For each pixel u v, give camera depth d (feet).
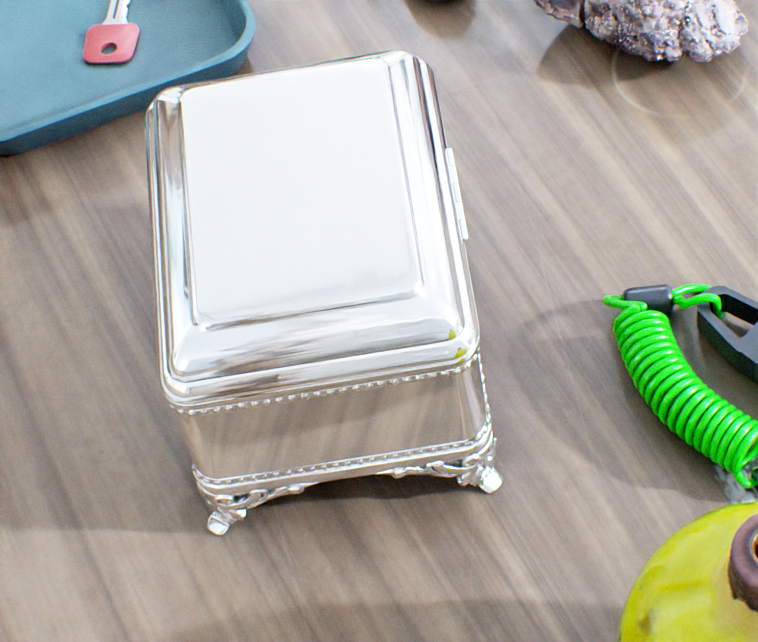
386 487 2.318
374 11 2.772
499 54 2.696
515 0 2.752
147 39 2.778
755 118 2.576
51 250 2.590
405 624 2.210
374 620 2.218
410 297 2.069
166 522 2.326
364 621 2.218
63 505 2.357
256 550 2.289
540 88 2.650
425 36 2.732
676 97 2.613
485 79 2.672
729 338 2.323
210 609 2.251
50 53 2.787
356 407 2.139
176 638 2.234
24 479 2.385
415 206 2.142
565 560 2.232
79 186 2.650
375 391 2.119
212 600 2.257
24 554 2.323
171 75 2.648
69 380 2.464
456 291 2.098
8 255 2.595
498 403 2.367
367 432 2.179
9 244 2.606
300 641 2.213
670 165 2.546
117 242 2.584
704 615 1.857
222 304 2.083
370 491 2.317
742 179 2.519
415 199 2.149
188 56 2.748
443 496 2.301
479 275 2.481
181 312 2.103
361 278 2.081
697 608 1.865
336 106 2.226
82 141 2.697
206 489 2.245
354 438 2.186
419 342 2.074
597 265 2.467
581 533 2.250
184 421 2.138
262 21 2.788
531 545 2.249
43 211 2.632
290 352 2.073
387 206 2.133
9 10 2.851
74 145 2.695
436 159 2.216
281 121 2.223
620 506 2.264
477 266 2.489
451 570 2.243
